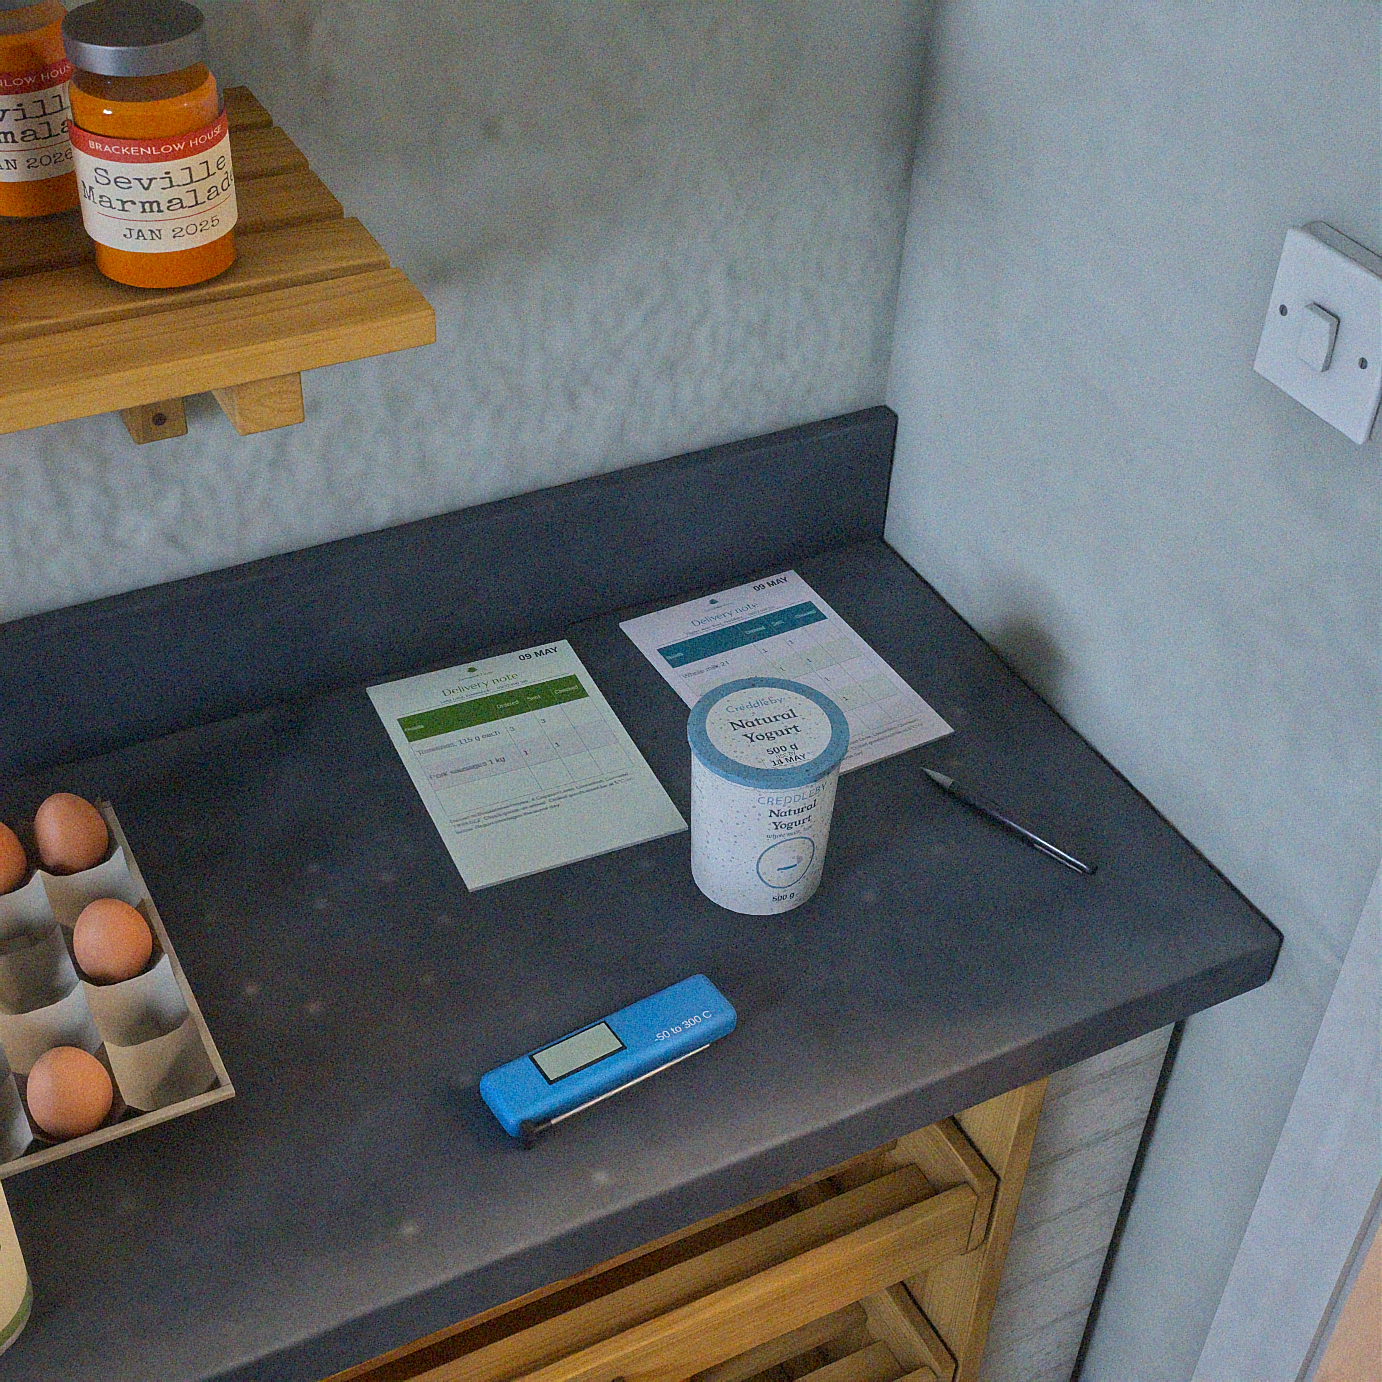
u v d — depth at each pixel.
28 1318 0.971
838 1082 1.107
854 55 1.277
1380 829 1.111
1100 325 1.215
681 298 1.325
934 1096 1.122
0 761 1.257
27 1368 0.950
